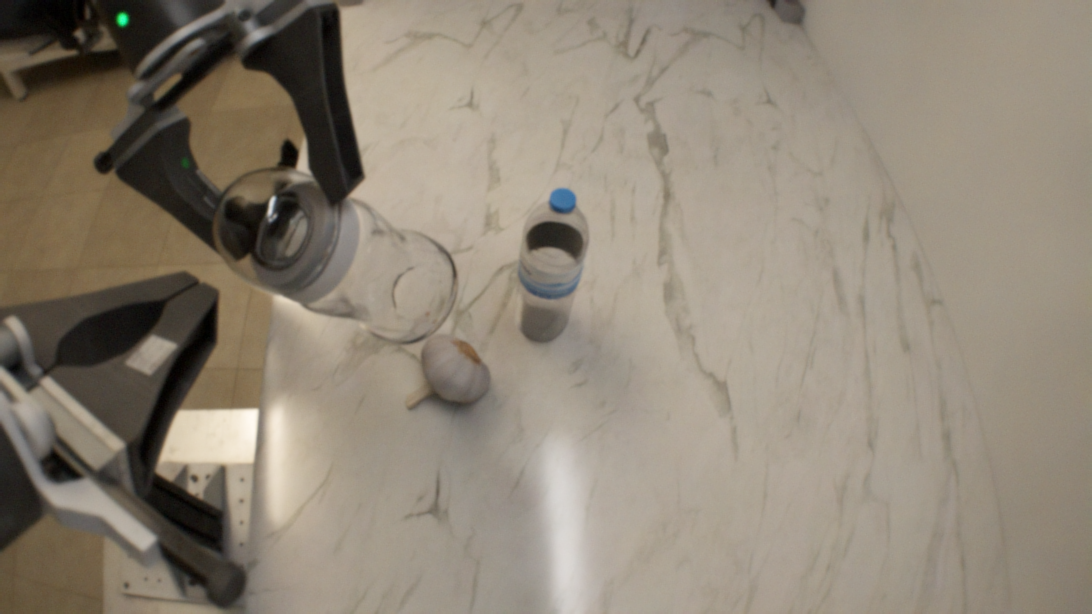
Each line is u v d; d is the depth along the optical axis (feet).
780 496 1.550
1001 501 1.447
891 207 2.137
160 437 0.579
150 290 0.667
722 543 1.487
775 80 2.515
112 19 0.711
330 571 1.445
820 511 1.519
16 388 0.423
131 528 0.425
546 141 2.235
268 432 1.641
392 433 1.654
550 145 2.224
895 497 1.522
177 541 0.435
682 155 2.220
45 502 0.419
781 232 2.042
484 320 1.842
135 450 0.485
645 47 2.580
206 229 0.917
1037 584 1.151
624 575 1.451
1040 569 1.159
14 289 4.764
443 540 1.502
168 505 1.875
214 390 4.338
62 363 0.555
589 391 1.727
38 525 3.624
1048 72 1.174
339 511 1.533
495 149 2.208
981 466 1.546
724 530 1.507
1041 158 1.288
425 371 1.616
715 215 2.072
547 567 1.466
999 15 1.343
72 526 0.424
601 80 2.436
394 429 1.660
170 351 0.590
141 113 0.858
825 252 2.002
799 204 2.116
